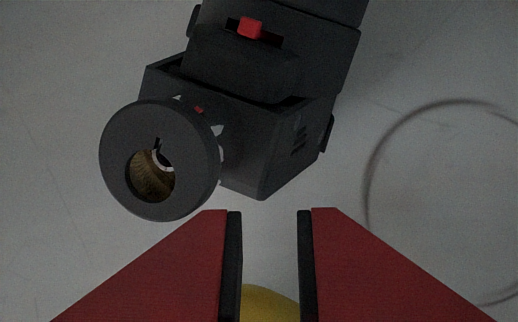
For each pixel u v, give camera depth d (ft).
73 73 1.271
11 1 1.286
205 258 0.516
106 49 1.258
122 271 0.505
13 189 1.299
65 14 1.269
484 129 1.153
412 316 0.455
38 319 1.300
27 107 1.288
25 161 1.293
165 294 0.481
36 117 1.286
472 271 1.164
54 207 1.287
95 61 1.263
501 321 1.159
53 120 1.281
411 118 1.172
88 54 1.264
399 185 1.179
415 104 1.170
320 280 0.490
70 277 1.286
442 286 0.481
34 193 1.292
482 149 1.154
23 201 1.297
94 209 1.273
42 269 1.295
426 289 0.478
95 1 1.258
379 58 1.177
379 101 1.180
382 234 1.187
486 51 1.148
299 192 1.209
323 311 0.461
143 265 0.510
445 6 1.156
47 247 1.292
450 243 1.169
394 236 1.184
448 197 1.167
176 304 0.471
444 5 1.156
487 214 1.157
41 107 1.284
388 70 1.175
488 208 1.156
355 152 1.190
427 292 0.476
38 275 1.297
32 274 1.299
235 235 0.547
